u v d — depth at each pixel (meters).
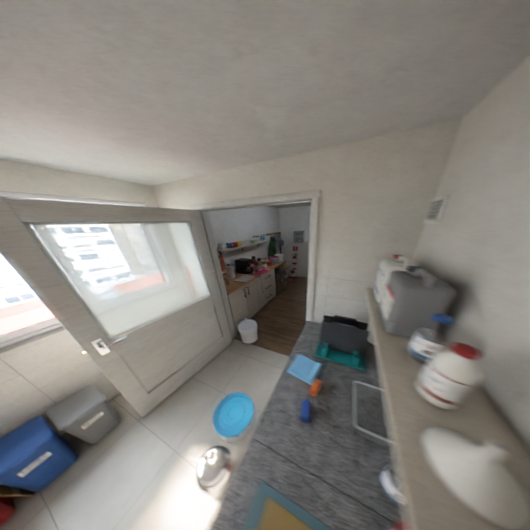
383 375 0.417
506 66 0.425
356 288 1.112
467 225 0.515
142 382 1.250
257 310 2.684
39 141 0.698
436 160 0.712
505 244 0.379
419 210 0.806
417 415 0.329
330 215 0.981
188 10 0.293
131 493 0.924
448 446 0.263
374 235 0.932
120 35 0.328
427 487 0.241
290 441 0.603
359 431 0.625
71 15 0.295
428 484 0.243
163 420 1.270
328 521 0.439
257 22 0.314
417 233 0.848
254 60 0.386
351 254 1.029
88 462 1.054
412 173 0.760
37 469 0.912
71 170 1.042
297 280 4.298
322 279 1.188
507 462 0.262
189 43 0.346
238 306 2.167
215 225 2.240
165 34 0.328
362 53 0.379
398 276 0.564
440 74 0.441
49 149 0.769
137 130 0.644
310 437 0.613
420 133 0.698
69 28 0.313
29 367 1.023
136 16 0.299
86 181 1.127
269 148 0.836
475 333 0.423
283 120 0.614
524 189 0.355
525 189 0.353
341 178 0.880
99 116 0.558
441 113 0.605
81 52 0.356
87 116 0.556
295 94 0.492
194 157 0.912
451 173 0.653
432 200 0.753
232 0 0.282
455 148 0.652
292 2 0.288
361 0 0.288
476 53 0.388
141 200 1.430
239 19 0.309
